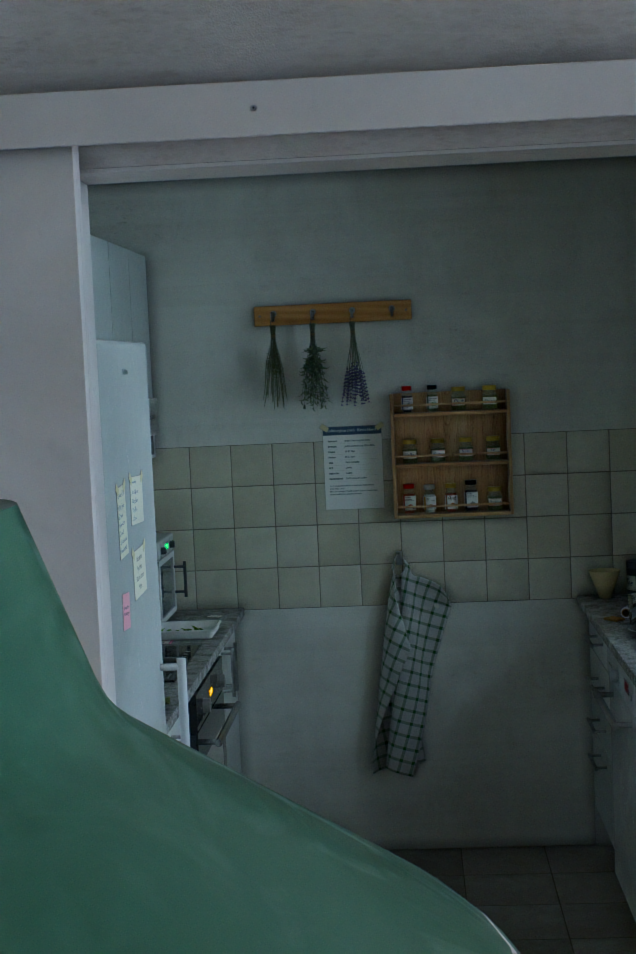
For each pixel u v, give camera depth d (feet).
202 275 17.989
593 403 17.835
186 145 6.741
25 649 0.850
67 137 6.513
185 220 17.951
